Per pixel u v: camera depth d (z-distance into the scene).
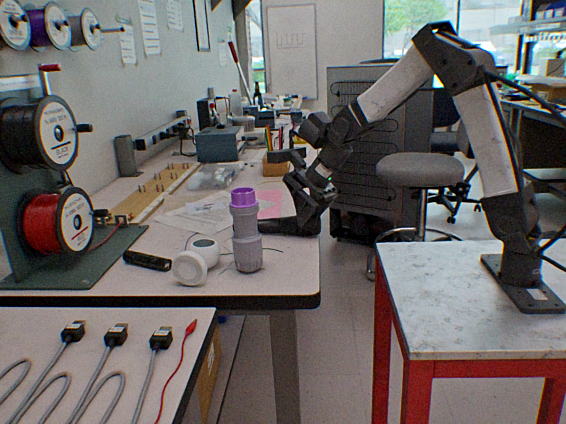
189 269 0.824
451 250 0.903
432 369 0.616
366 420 1.538
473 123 0.720
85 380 0.600
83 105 1.443
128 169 1.674
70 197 0.900
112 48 1.659
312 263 0.904
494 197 0.716
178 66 2.463
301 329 2.079
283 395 0.928
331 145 0.930
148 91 2.013
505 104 3.298
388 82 0.803
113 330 0.680
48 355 0.656
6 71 1.077
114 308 0.777
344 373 1.775
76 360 0.642
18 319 0.756
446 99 3.379
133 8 1.858
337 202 2.870
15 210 0.863
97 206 1.350
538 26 3.510
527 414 1.514
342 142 0.897
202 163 1.814
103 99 1.582
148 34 2.021
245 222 0.837
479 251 0.891
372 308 2.215
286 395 0.927
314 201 0.972
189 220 1.182
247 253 0.852
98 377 0.605
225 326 1.784
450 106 3.389
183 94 2.545
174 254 0.983
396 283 0.788
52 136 0.842
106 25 1.612
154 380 0.594
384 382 1.039
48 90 0.941
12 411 0.549
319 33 5.873
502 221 0.717
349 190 2.816
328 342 1.973
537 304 0.680
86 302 0.828
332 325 2.096
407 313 0.697
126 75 1.780
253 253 0.855
